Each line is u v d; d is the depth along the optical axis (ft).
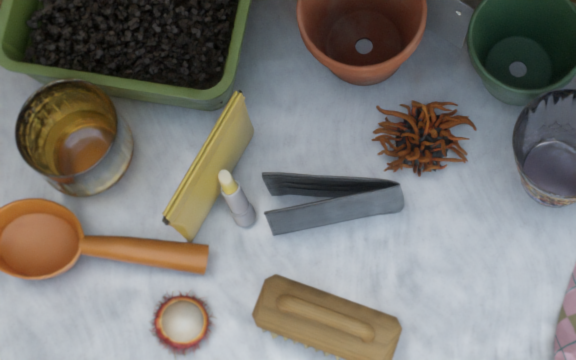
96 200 3.650
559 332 3.451
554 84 3.433
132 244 3.479
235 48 3.511
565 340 3.447
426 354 3.471
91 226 3.624
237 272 3.565
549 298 3.517
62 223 3.606
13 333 3.521
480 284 3.536
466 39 3.789
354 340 3.308
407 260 3.565
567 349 3.438
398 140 3.650
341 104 3.735
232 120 3.389
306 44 3.478
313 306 3.229
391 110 3.724
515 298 3.519
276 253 3.582
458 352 3.471
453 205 3.618
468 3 3.840
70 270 3.580
